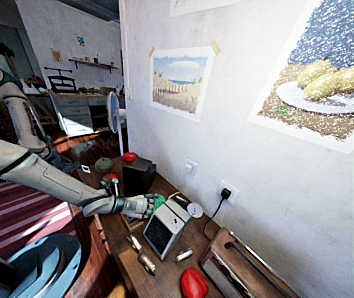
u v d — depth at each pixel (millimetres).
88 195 364
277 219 435
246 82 382
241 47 365
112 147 2485
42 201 1340
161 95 658
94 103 2485
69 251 983
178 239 512
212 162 557
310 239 384
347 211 313
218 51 409
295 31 286
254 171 442
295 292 301
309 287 427
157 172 881
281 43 308
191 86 517
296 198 379
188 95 540
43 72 2233
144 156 1006
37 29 1989
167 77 593
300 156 345
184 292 366
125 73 844
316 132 309
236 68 389
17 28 4005
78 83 2639
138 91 798
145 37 620
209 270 414
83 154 2156
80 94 2326
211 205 639
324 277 388
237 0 340
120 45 2857
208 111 498
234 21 359
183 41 486
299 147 341
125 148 2522
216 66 428
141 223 540
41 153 531
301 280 438
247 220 519
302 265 422
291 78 312
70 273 881
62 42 2231
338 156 297
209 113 498
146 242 501
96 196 387
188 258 476
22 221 1152
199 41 444
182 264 457
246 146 436
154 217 480
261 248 511
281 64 317
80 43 2393
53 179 295
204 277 435
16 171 244
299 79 303
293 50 297
